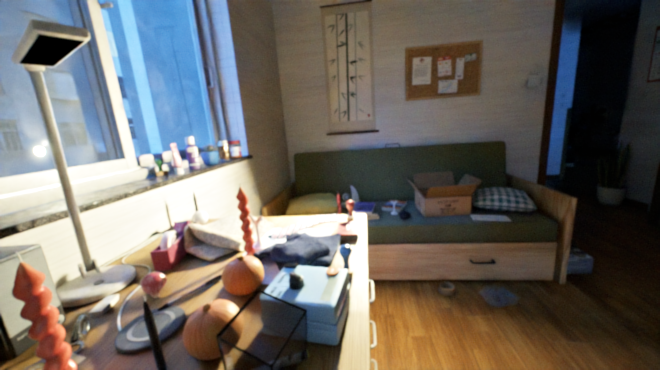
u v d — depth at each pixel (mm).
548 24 2003
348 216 863
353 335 401
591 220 2492
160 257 627
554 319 1354
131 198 802
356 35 2164
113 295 527
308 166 2274
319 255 598
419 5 2071
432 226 1628
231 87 1538
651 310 1367
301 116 2371
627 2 4058
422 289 1666
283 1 2175
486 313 1428
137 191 790
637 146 2661
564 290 1563
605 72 6534
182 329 438
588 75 6885
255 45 1811
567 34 3592
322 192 2270
